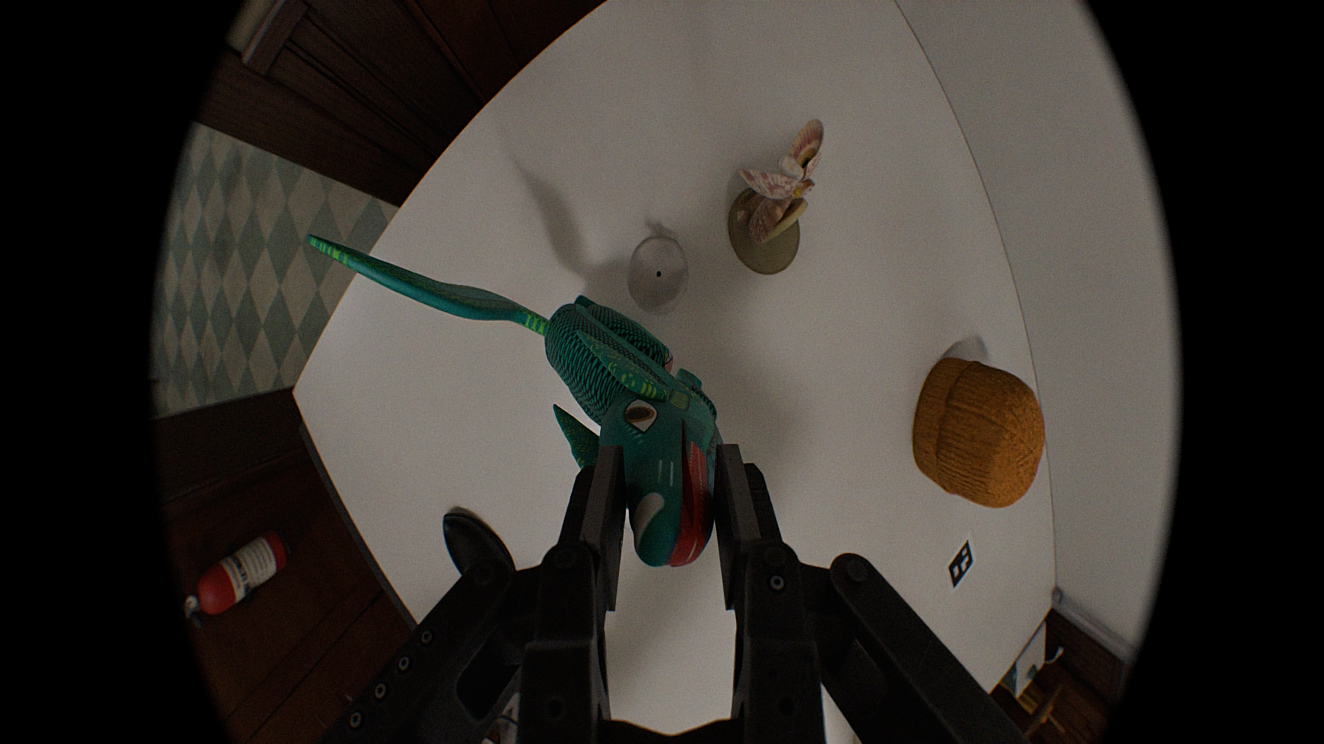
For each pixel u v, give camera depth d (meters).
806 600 0.069
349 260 0.141
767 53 0.434
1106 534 0.416
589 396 0.238
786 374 0.489
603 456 0.106
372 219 1.050
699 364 0.481
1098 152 0.243
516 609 0.068
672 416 0.146
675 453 0.123
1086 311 0.356
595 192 0.447
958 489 0.415
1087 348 0.375
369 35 0.325
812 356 0.488
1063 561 0.572
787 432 0.499
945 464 0.434
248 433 0.677
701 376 0.483
